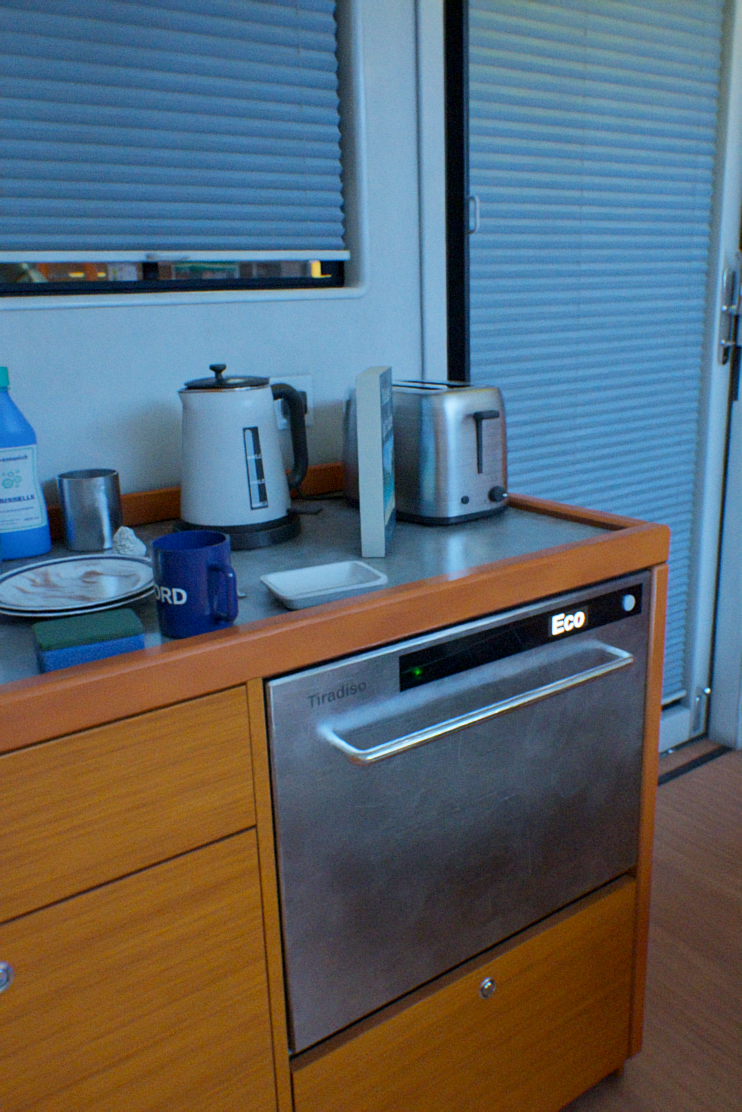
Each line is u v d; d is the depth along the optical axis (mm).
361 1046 1083
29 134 1223
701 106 2125
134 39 1274
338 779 978
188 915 905
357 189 1514
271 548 1237
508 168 1842
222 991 948
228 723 887
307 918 992
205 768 882
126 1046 894
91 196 1286
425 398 1280
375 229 1542
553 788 1189
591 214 1991
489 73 1768
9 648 905
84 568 1106
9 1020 817
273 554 1207
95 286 1351
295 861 966
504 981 1214
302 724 935
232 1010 961
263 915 961
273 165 1426
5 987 806
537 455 2043
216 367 1234
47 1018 839
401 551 1199
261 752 916
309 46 1427
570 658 1156
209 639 867
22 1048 830
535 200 1898
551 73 1858
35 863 802
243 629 890
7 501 1203
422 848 1072
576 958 1298
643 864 1344
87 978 854
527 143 1859
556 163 1912
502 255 1876
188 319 1386
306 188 1470
